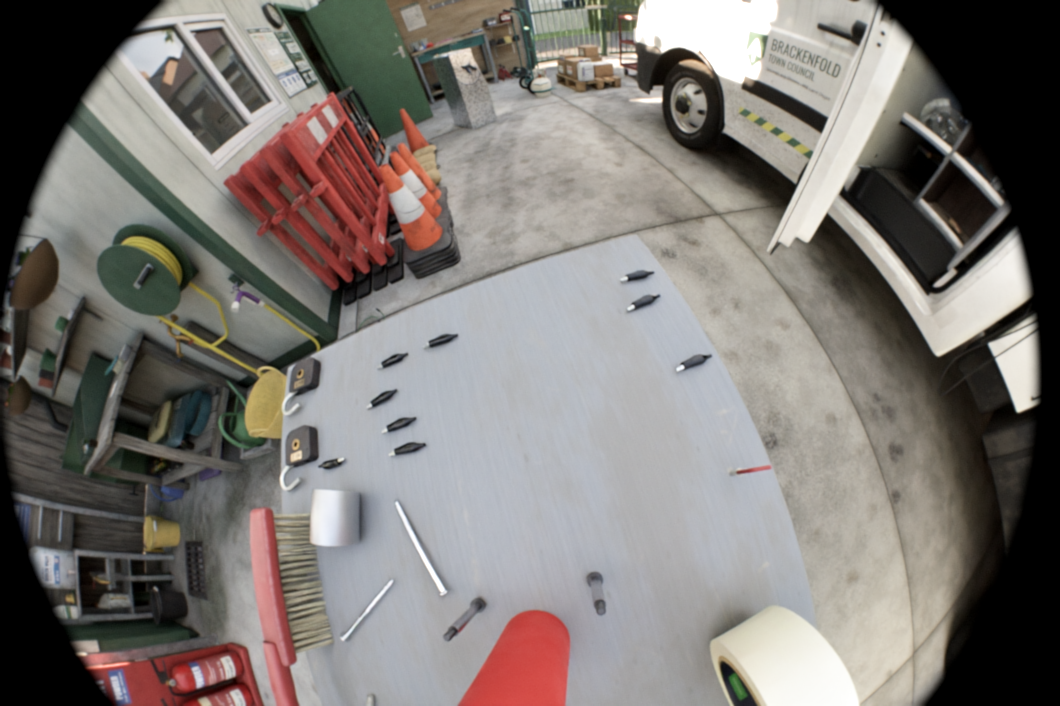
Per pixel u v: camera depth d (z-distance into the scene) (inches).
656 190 58.61
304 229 41.74
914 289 20.60
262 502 46.54
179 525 49.32
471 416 10.35
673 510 7.80
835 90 17.06
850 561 22.91
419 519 9.20
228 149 28.87
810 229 23.04
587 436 9.28
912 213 18.18
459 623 6.03
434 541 8.81
